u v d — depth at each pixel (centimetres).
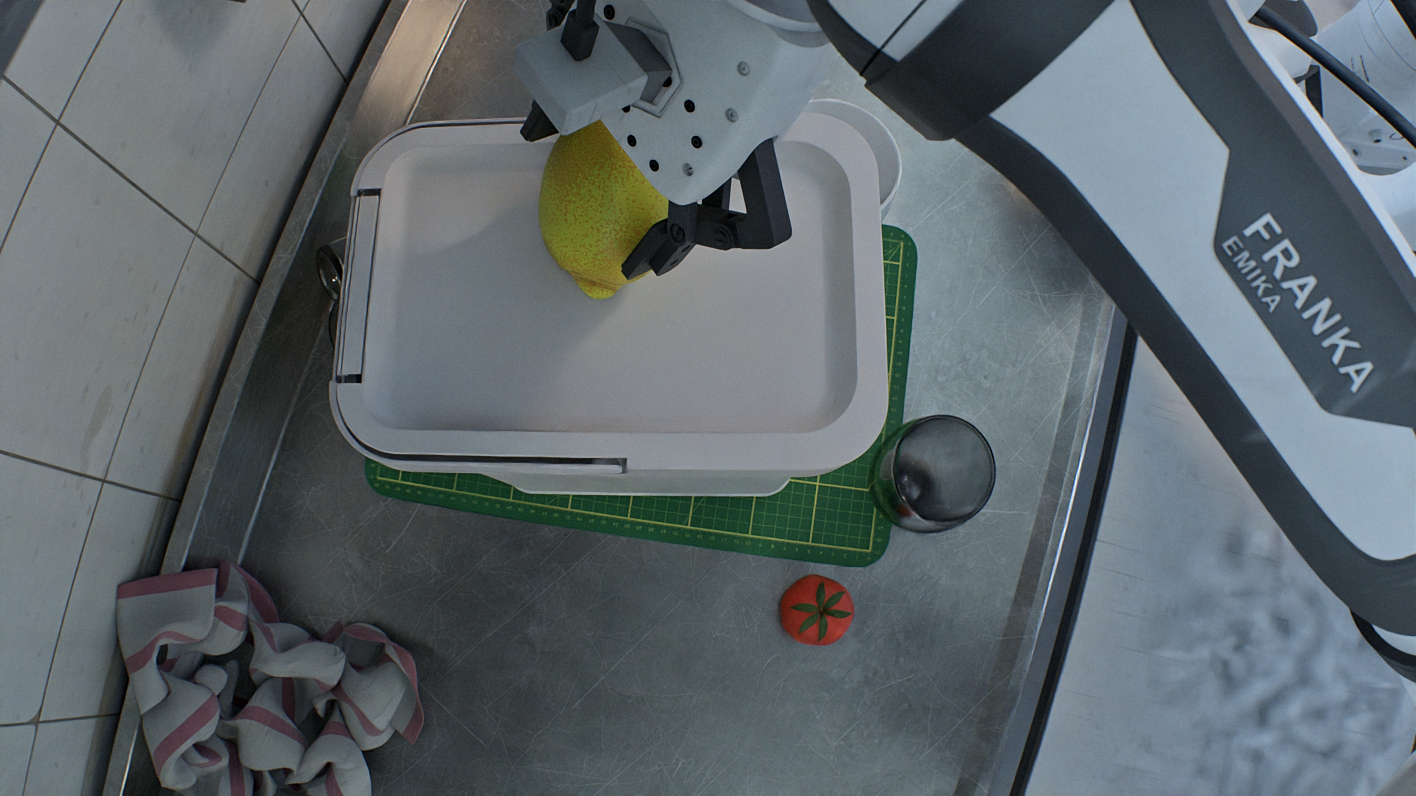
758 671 81.6
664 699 81.3
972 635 81.7
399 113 91.6
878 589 82.9
